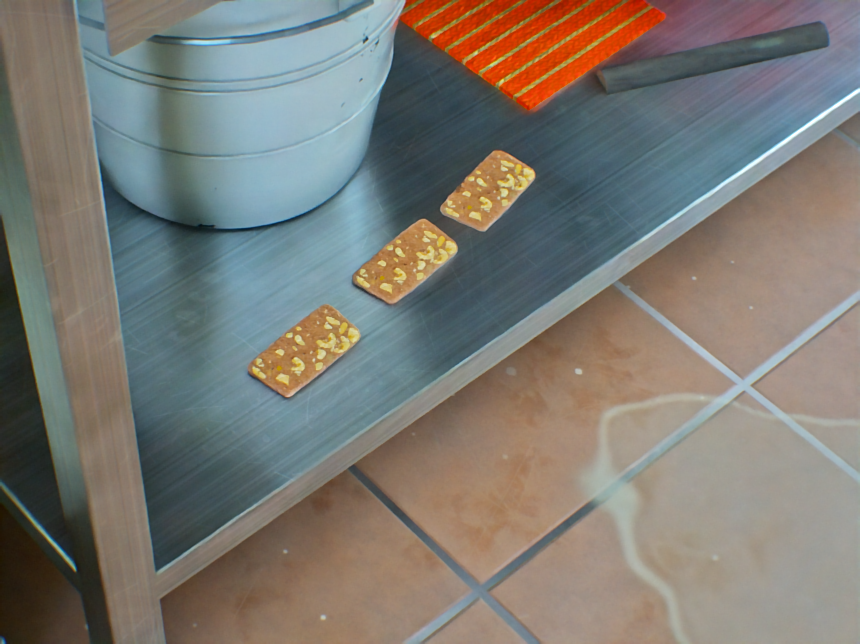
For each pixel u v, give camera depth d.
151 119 1.098
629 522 1.292
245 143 1.112
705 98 1.311
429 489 1.303
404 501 1.295
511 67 1.317
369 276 1.171
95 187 0.749
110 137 1.145
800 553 1.282
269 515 1.069
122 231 1.192
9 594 1.226
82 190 0.744
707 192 1.246
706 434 1.350
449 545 1.271
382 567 1.256
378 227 1.207
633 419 1.356
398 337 1.142
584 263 1.194
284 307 1.154
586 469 1.322
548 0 1.372
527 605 1.241
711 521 1.297
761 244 1.487
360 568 1.255
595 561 1.268
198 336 1.134
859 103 1.342
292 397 1.105
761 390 1.382
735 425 1.357
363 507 1.289
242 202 1.169
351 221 1.209
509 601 1.243
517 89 1.301
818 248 1.487
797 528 1.296
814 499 1.315
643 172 1.256
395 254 1.185
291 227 1.203
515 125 1.281
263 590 1.239
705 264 1.468
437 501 1.296
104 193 1.215
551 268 1.189
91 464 0.887
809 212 1.515
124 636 1.033
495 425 1.346
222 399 1.101
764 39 1.340
